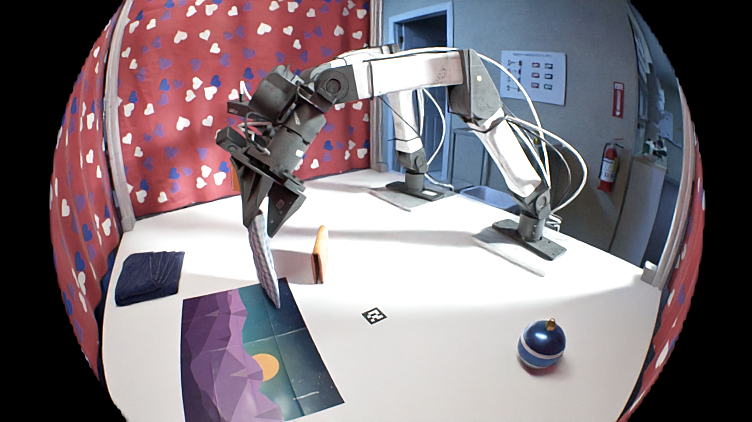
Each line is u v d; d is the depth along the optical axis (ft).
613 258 1.890
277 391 1.026
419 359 1.217
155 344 1.129
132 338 1.112
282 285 1.715
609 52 4.598
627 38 3.940
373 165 4.162
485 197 8.571
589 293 1.532
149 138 2.406
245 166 1.355
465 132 7.170
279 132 1.423
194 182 2.902
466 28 7.933
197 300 1.512
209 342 1.228
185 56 2.362
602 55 4.802
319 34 3.185
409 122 2.727
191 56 2.386
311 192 3.281
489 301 1.571
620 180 5.319
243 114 1.706
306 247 2.153
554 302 1.504
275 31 2.822
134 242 2.089
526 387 1.005
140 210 2.595
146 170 2.502
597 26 4.563
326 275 1.831
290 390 1.038
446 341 1.313
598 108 5.388
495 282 1.735
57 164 0.799
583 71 5.414
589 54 5.100
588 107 5.612
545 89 6.446
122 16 1.489
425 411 0.960
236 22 2.543
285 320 1.436
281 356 1.209
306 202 2.997
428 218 2.637
